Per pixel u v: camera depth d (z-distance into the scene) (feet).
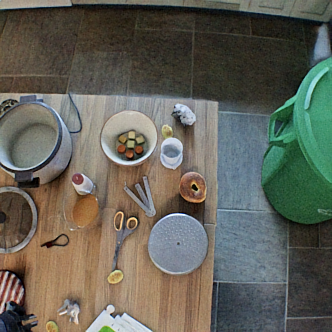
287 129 5.584
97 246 4.067
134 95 7.931
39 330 3.783
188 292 3.913
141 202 4.191
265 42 8.341
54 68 8.166
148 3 8.138
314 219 6.441
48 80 8.074
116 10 8.640
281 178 6.076
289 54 8.246
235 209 7.199
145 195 4.235
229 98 7.900
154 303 3.881
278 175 6.179
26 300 3.881
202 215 4.163
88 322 3.817
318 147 4.550
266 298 6.674
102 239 4.090
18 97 4.626
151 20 8.533
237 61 8.178
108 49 8.294
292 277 6.782
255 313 6.595
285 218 7.125
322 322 6.500
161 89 7.969
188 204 4.201
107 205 4.204
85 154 4.385
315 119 4.698
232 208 7.199
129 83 8.032
